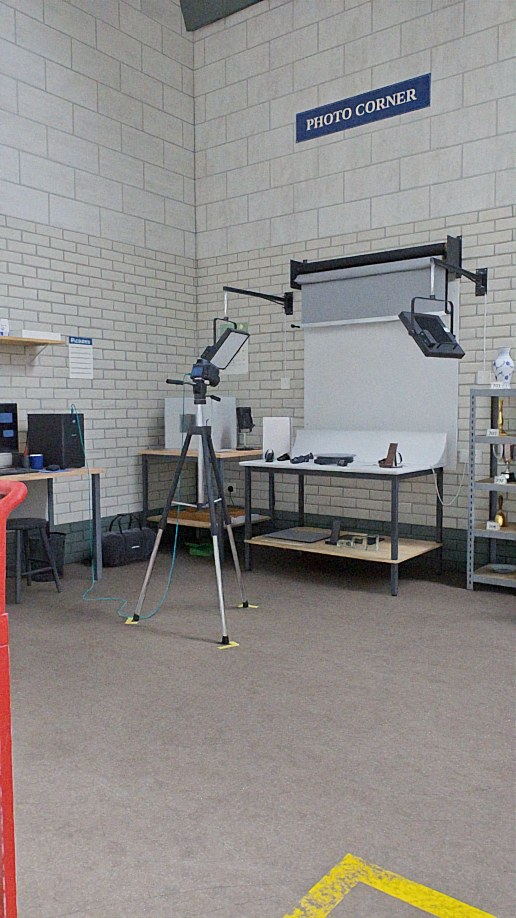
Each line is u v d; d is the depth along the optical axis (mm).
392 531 4247
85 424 5268
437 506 4759
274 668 3102
